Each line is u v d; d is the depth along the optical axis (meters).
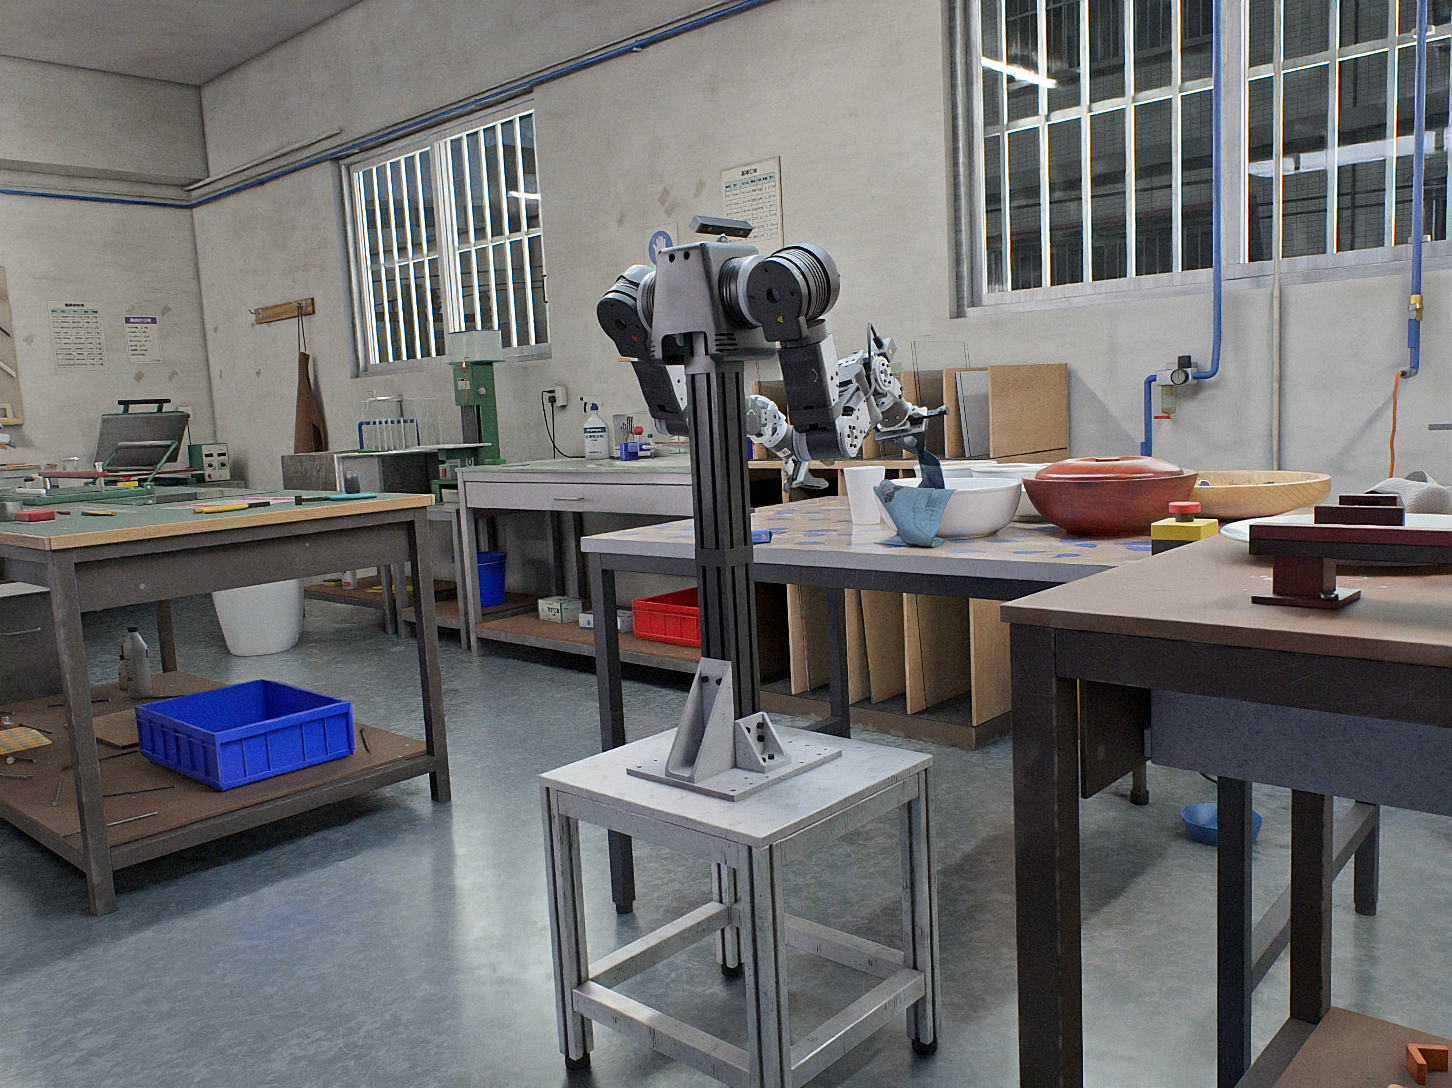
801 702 3.716
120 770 3.060
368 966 2.191
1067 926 0.944
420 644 3.057
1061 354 3.625
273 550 2.768
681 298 1.637
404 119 5.820
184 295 7.593
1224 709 0.951
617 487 4.182
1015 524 2.114
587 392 5.169
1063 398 3.588
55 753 3.257
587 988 1.785
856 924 2.258
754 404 2.019
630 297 1.734
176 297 7.556
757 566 2.007
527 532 5.597
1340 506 0.870
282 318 6.929
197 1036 1.972
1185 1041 1.802
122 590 2.523
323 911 2.448
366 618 6.013
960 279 3.888
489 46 5.326
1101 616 0.870
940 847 2.614
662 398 1.849
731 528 1.699
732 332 1.610
